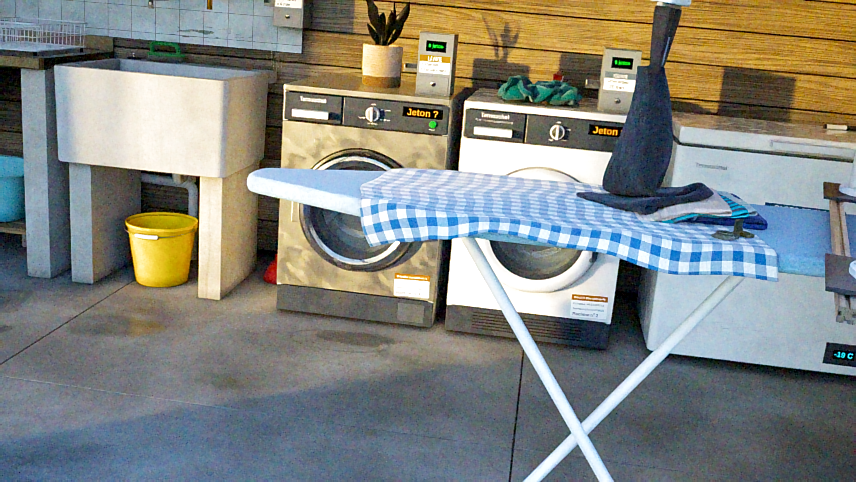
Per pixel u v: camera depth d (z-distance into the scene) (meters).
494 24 3.660
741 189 3.067
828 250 1.327
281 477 2.274
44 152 3.466
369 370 2.975
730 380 3.138
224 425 2.519
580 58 3.645
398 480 2.307
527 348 1.529
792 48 3.524
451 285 3.312
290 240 3.356
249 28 3.793
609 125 3.087
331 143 3.243
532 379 3.010
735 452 2.607
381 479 2.305
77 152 3.388
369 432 2.550
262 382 2.816
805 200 3.047
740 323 3.182
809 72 3.537
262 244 4.034
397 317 3.374
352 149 3.244
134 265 3.625
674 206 1.447
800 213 1.584
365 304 3.379
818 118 3.574
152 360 2.910
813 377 3.227
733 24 3.533
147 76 3.272
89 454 2.305
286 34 3.777
